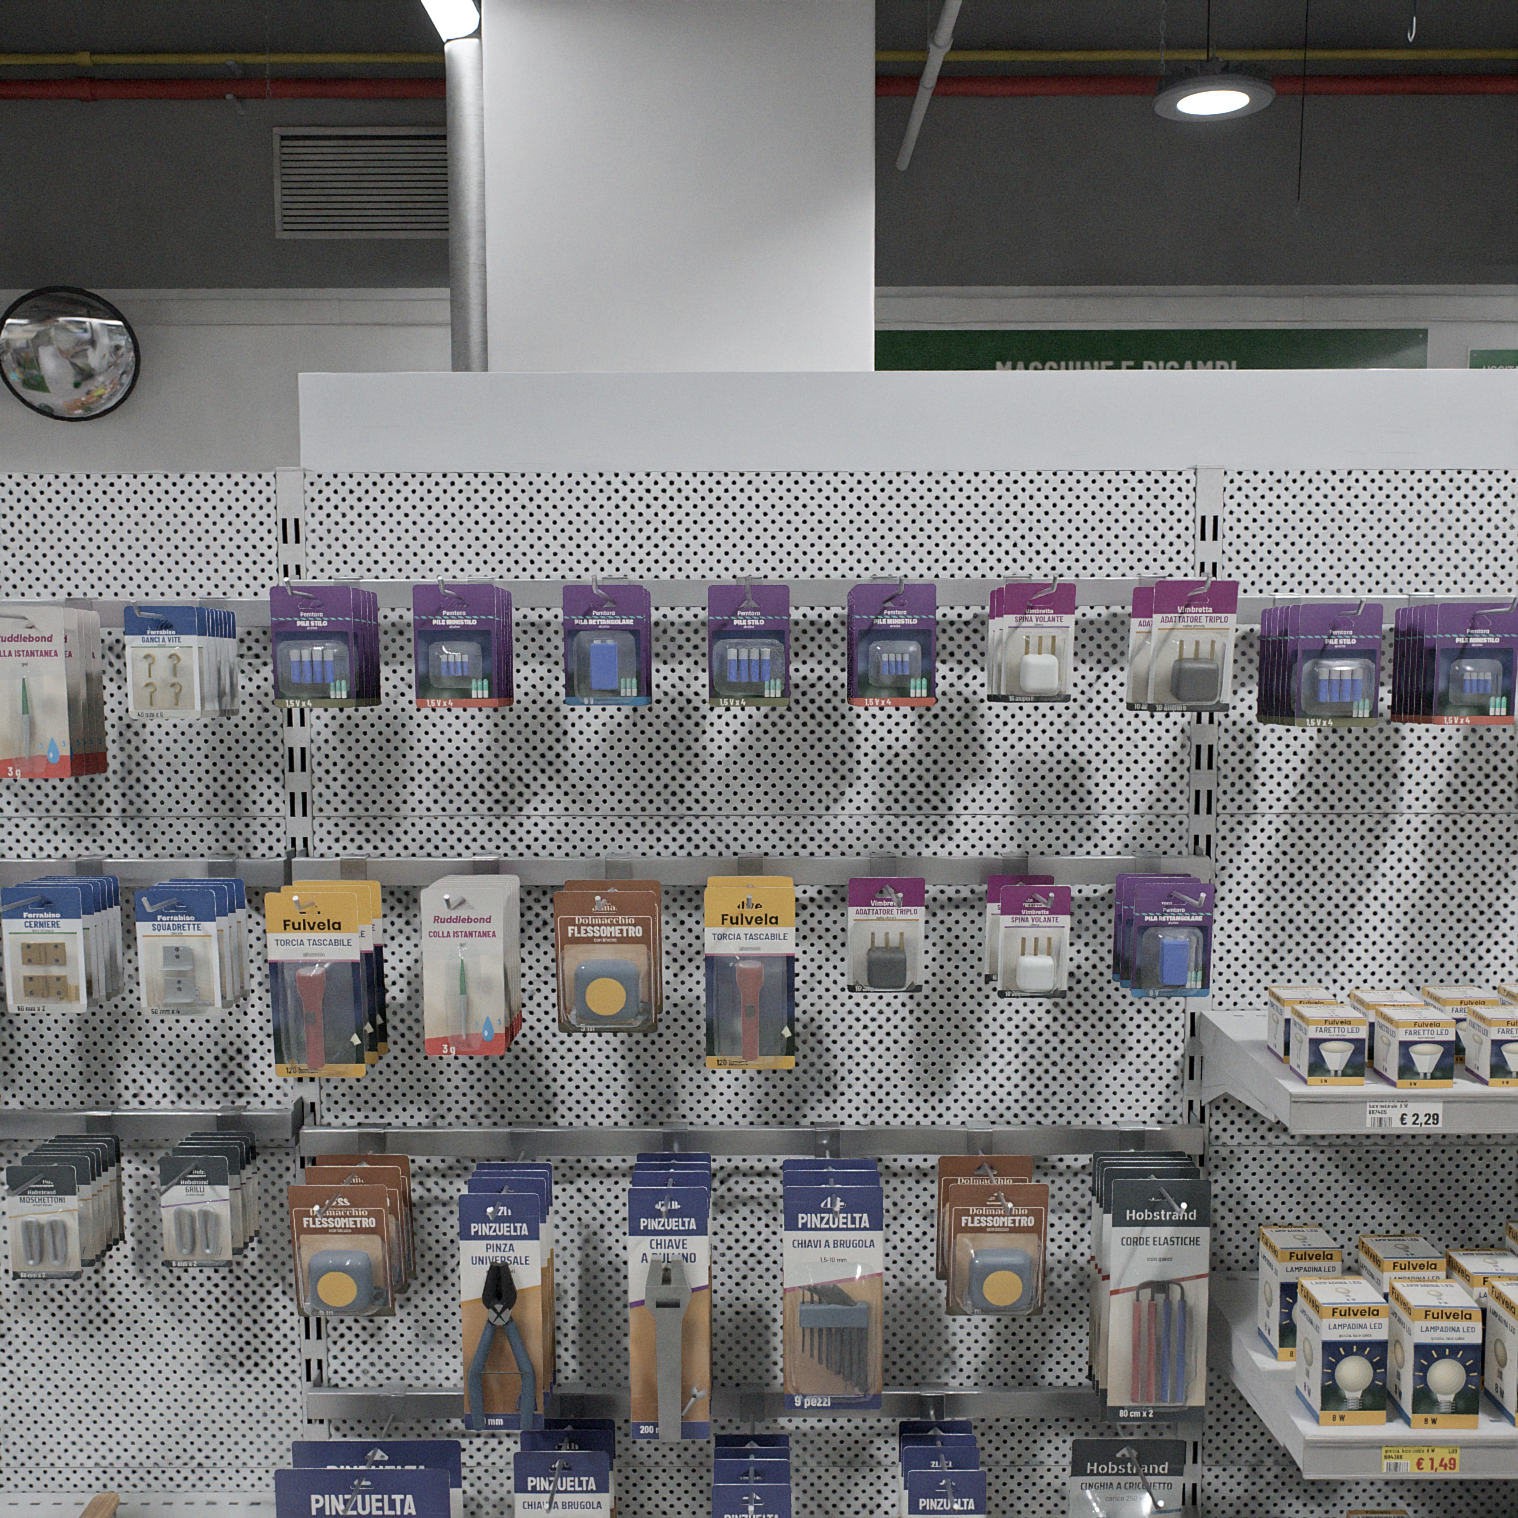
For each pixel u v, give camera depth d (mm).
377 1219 1597
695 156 3667
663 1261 1592
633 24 3642
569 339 3704
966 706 1735
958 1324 1796
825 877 1704
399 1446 1679
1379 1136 1776
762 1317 1795
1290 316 6546
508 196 3676
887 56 6397
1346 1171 1780
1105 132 6525
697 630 1763
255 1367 1801
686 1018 1766
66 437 6638
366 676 1615
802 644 1730
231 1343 1834
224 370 6614
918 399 1748
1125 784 1777
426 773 1743
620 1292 1793
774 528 1719
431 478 1715
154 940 1574
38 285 6585
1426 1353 1432
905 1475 1665
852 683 1574
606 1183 1782
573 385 1748
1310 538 1719
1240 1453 1844
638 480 1715
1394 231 6558
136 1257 1790
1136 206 6551
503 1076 1772
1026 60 6417
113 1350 1800
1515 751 1739
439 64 6506
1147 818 1746
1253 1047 1611
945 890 1753
